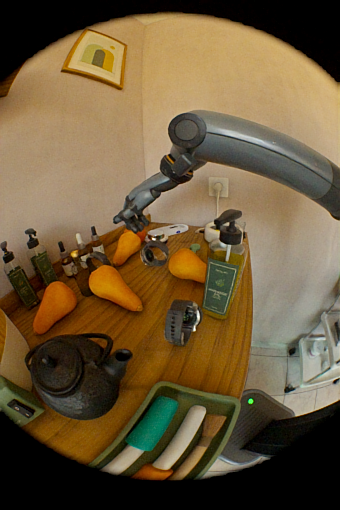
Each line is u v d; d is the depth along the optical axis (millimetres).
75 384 65
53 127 211
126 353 110
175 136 130
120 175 508
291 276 544
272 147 100
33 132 166
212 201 584
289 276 550
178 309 167
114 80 275
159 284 311
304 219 428
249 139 106
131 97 404
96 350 113
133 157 547
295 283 544
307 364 393
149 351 173
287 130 308
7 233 187
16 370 55
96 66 169
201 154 143
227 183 517
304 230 444
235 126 105
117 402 96
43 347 88
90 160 368
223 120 107
